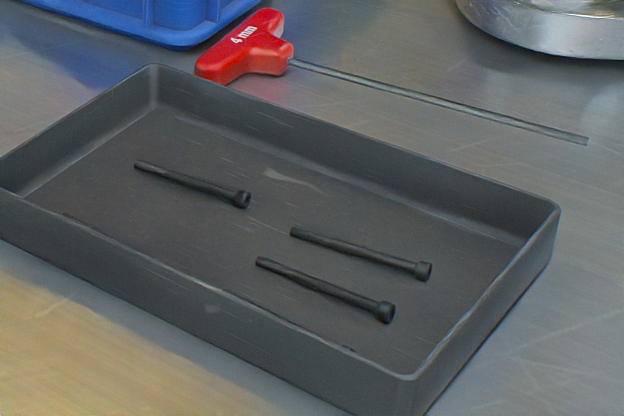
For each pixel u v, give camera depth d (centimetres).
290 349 50.2
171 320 54.1
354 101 70.9
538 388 51.1
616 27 70.5
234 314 51.5
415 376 47.3
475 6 75.2
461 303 55.0
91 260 56.0
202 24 76.1
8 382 51.5
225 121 67.2
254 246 58.6
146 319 54.8
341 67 74.4
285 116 64.5
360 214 60.7
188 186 63.0
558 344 53.3
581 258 58.3
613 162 65.2
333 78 73.3
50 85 73.1
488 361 52.4
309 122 63.7
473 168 64.8
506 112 69.6
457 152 66.2
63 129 64.0
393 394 47.7
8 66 75.2
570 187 63.3
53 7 79.8
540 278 57.1
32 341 53.7
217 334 52.6
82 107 64.9
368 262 57.5
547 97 71.0
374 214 60.7
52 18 80.8
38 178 63.5
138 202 61.8
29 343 53.6
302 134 64.3
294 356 50.2
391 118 69.2
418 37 77.5
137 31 76.3
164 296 53.8
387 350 52.4
